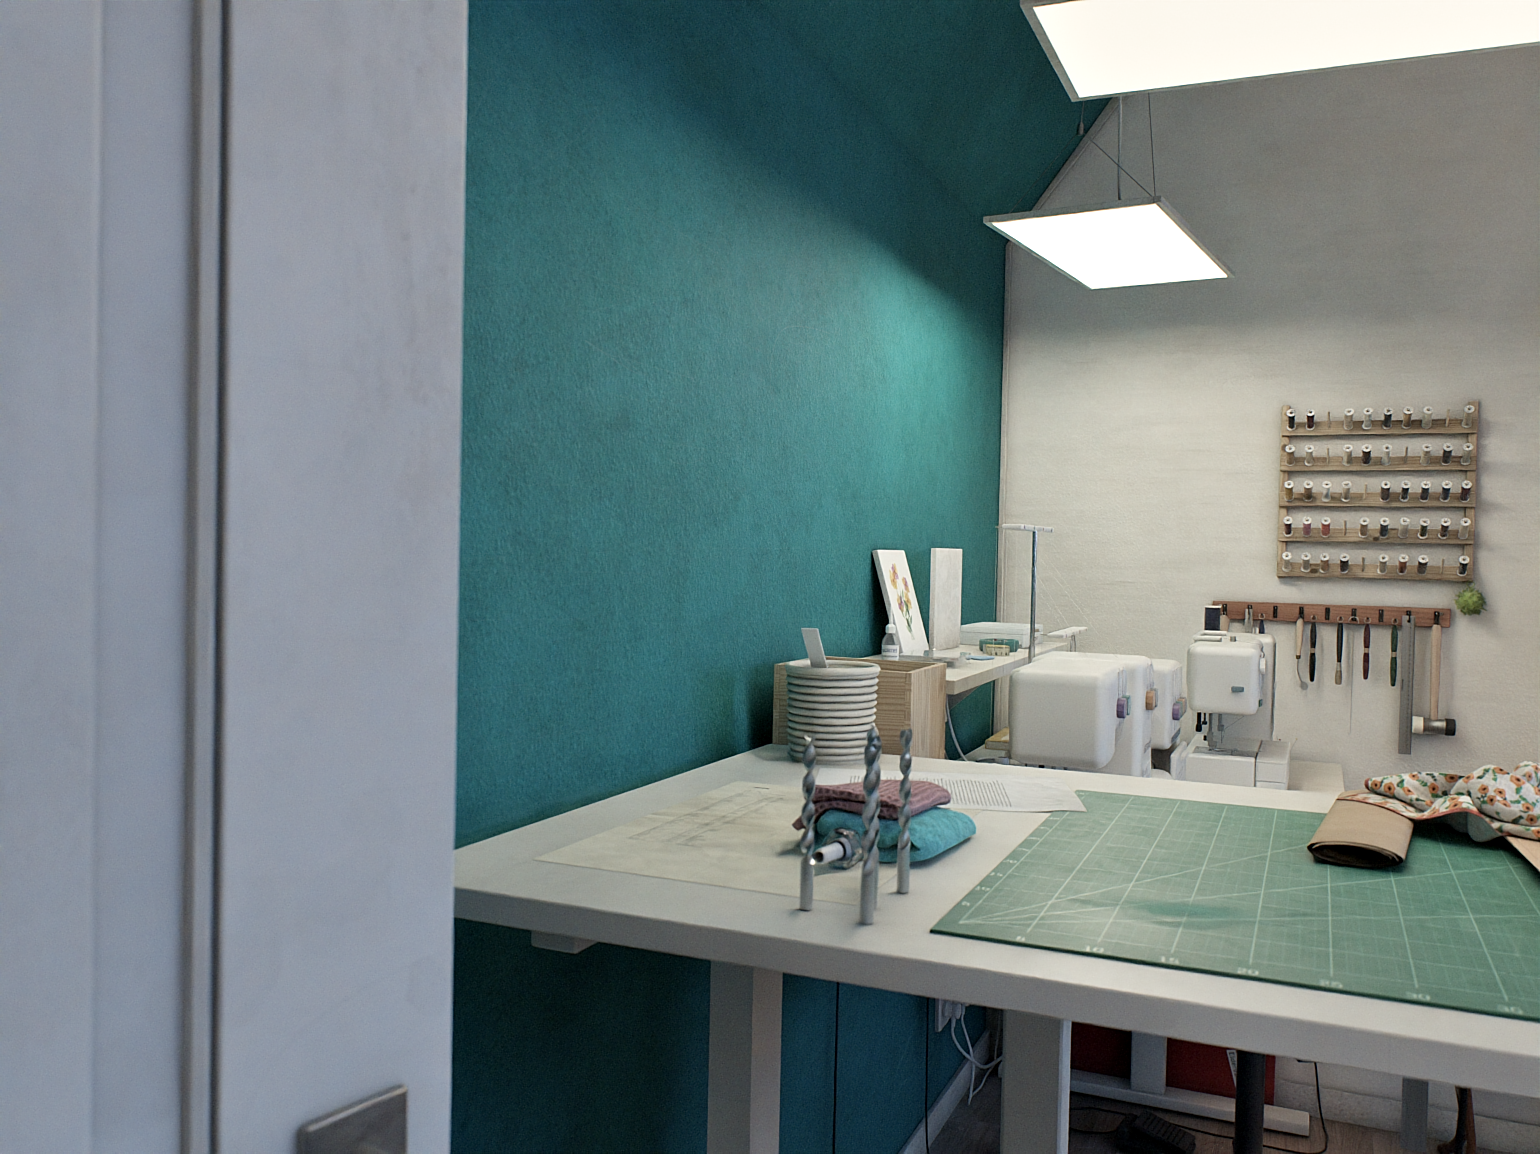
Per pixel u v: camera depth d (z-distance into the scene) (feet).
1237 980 2.688
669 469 5.174
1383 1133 9.321
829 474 6.856
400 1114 1.798
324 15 1.665
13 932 1.393
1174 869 3.588
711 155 5.441
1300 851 3.841
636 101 4.843
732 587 5.763
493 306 4.050
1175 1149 8.766
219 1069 1.592
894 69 7.190
